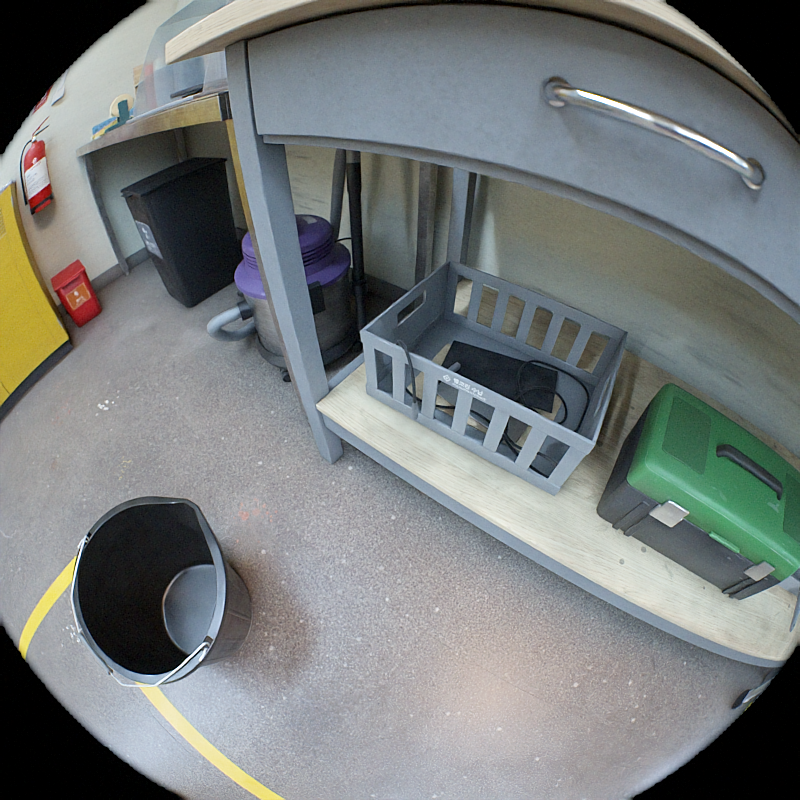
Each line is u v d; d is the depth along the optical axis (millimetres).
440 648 612
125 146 1202
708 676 465
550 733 471
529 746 456
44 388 1031
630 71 123
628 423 680
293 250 475
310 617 647
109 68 762
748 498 367
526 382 718
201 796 261
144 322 1280
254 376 1083
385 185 1022
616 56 120
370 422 678
